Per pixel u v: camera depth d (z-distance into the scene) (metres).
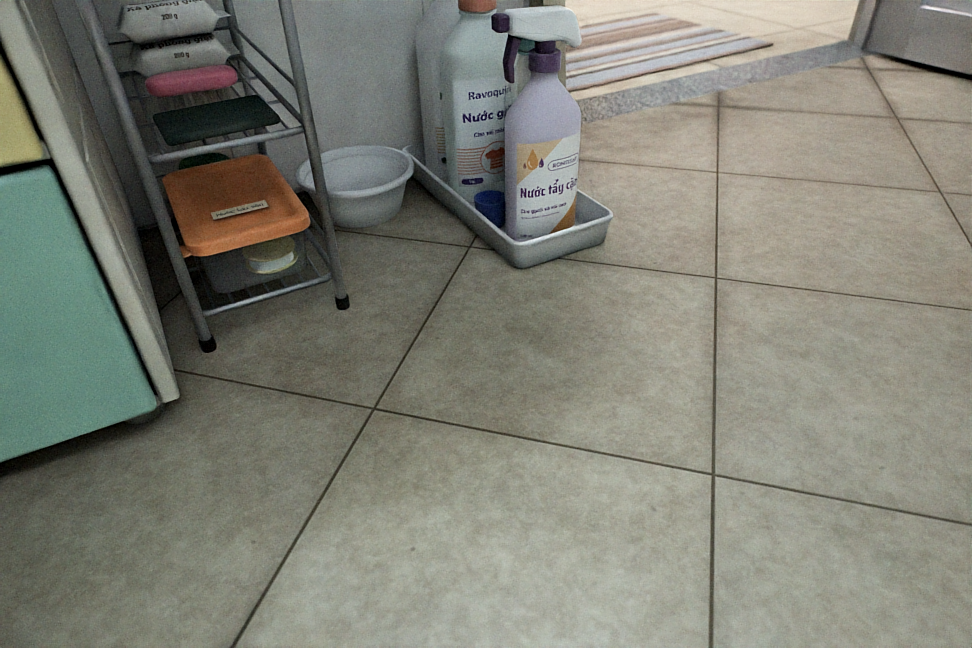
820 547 0.480
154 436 0.587
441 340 0.686
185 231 0.652
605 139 1.113
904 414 0.584
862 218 0.871
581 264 0.798
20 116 0.407
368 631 0.438
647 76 1.384
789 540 0.485
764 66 1.419
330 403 0.615
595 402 0.607
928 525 0.492
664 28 1.681
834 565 0.468
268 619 0.447
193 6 0.715
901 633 0.428
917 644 0.422
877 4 1.448
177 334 0.706
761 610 0.443
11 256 0.445
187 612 0.452
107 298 0.494
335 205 0.855
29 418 0.510
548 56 0.687
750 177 0.980
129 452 0.572
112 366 0.521
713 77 1.367
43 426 0.519
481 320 0.712
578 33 0.692
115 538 0.502
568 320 0.708
